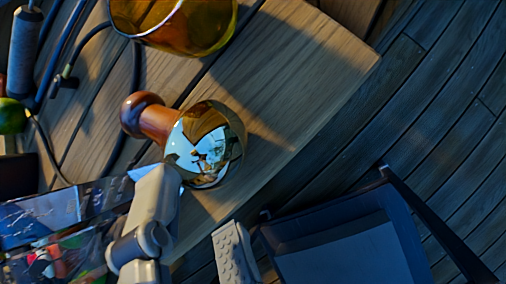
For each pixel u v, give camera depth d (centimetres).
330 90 16.6
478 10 72.0
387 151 86.5
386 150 85.9
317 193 95.3
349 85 16.1
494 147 67.3
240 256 8.7
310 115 17.1
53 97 26.4
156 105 18.7
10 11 32.7
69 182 28.6
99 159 25.8
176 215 7.0
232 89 19.6
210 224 19.6
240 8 19.8
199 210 20.1
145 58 23.6
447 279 68.0
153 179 7.9
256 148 18.5
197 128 13.4
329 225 72.5
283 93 18.0
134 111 18.0
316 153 96.9
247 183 18.6
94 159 26.3
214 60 21.0
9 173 27.9
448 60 77.6
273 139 18.0
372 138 88.5
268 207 99.2
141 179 8.4
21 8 25.0
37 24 27.2
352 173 90.4
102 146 25.7
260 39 18.9
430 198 76.8
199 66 21.0
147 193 7.1
